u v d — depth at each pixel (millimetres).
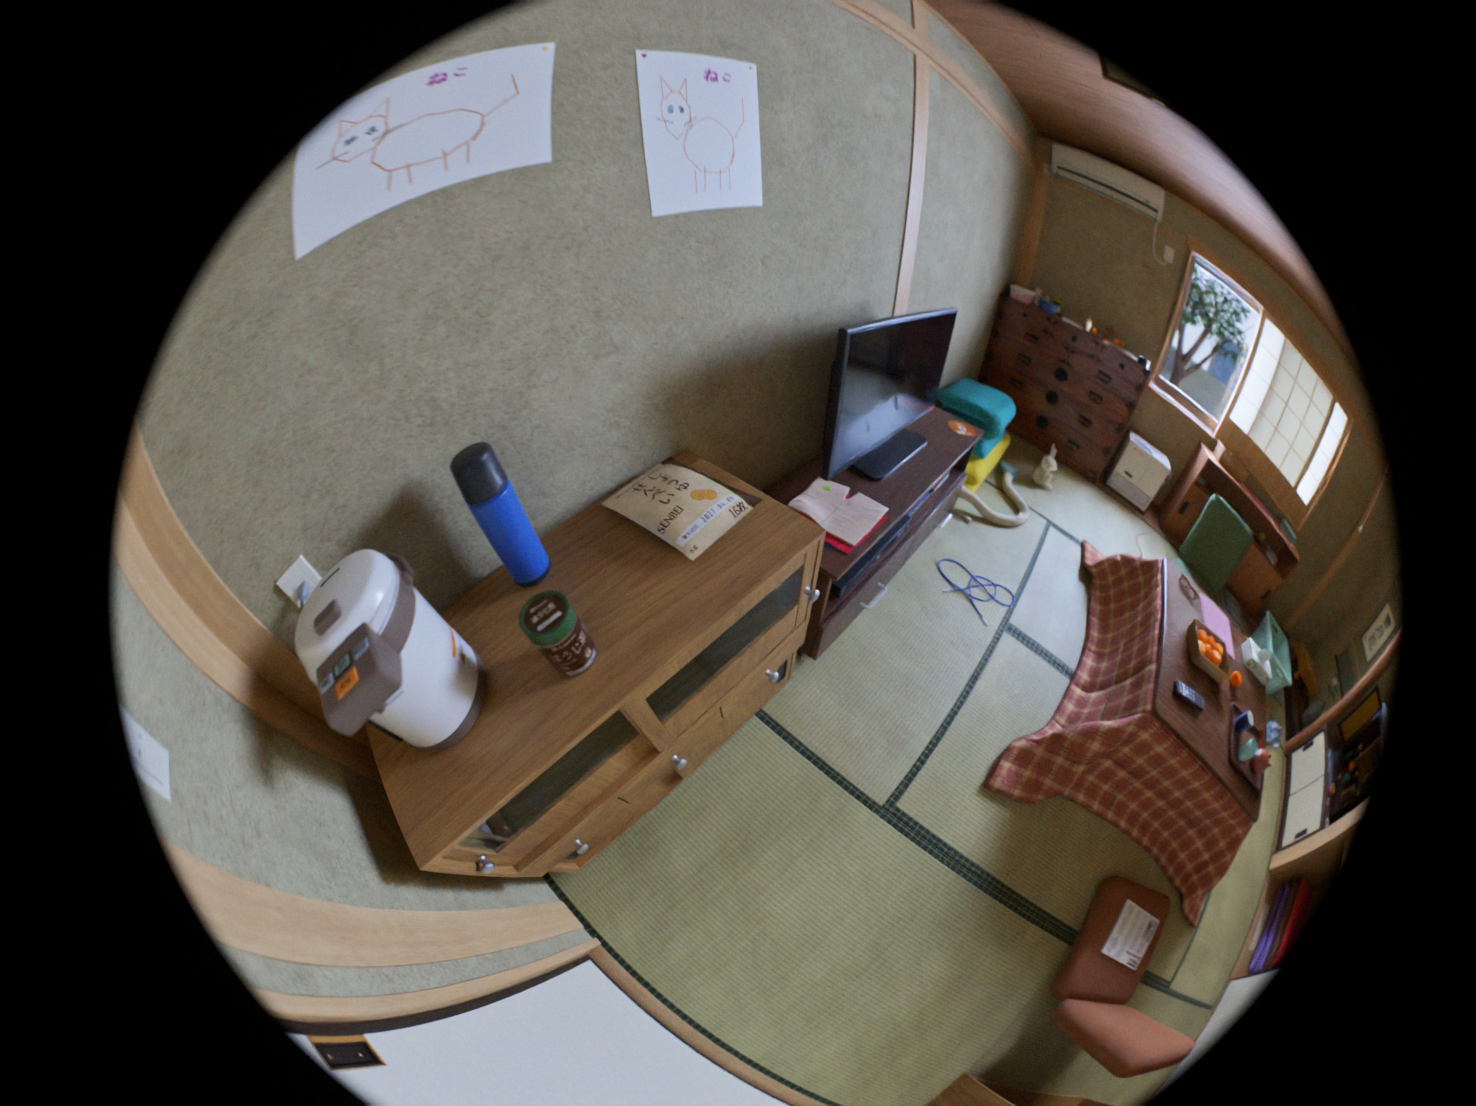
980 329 1849
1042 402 2050
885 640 1381
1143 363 1335
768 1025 636
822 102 382
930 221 911
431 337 351
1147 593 1156
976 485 1881
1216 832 562
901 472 1192
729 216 540
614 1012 549
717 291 658
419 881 417
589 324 530
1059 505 1892
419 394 389
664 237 499
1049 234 1414
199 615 153
